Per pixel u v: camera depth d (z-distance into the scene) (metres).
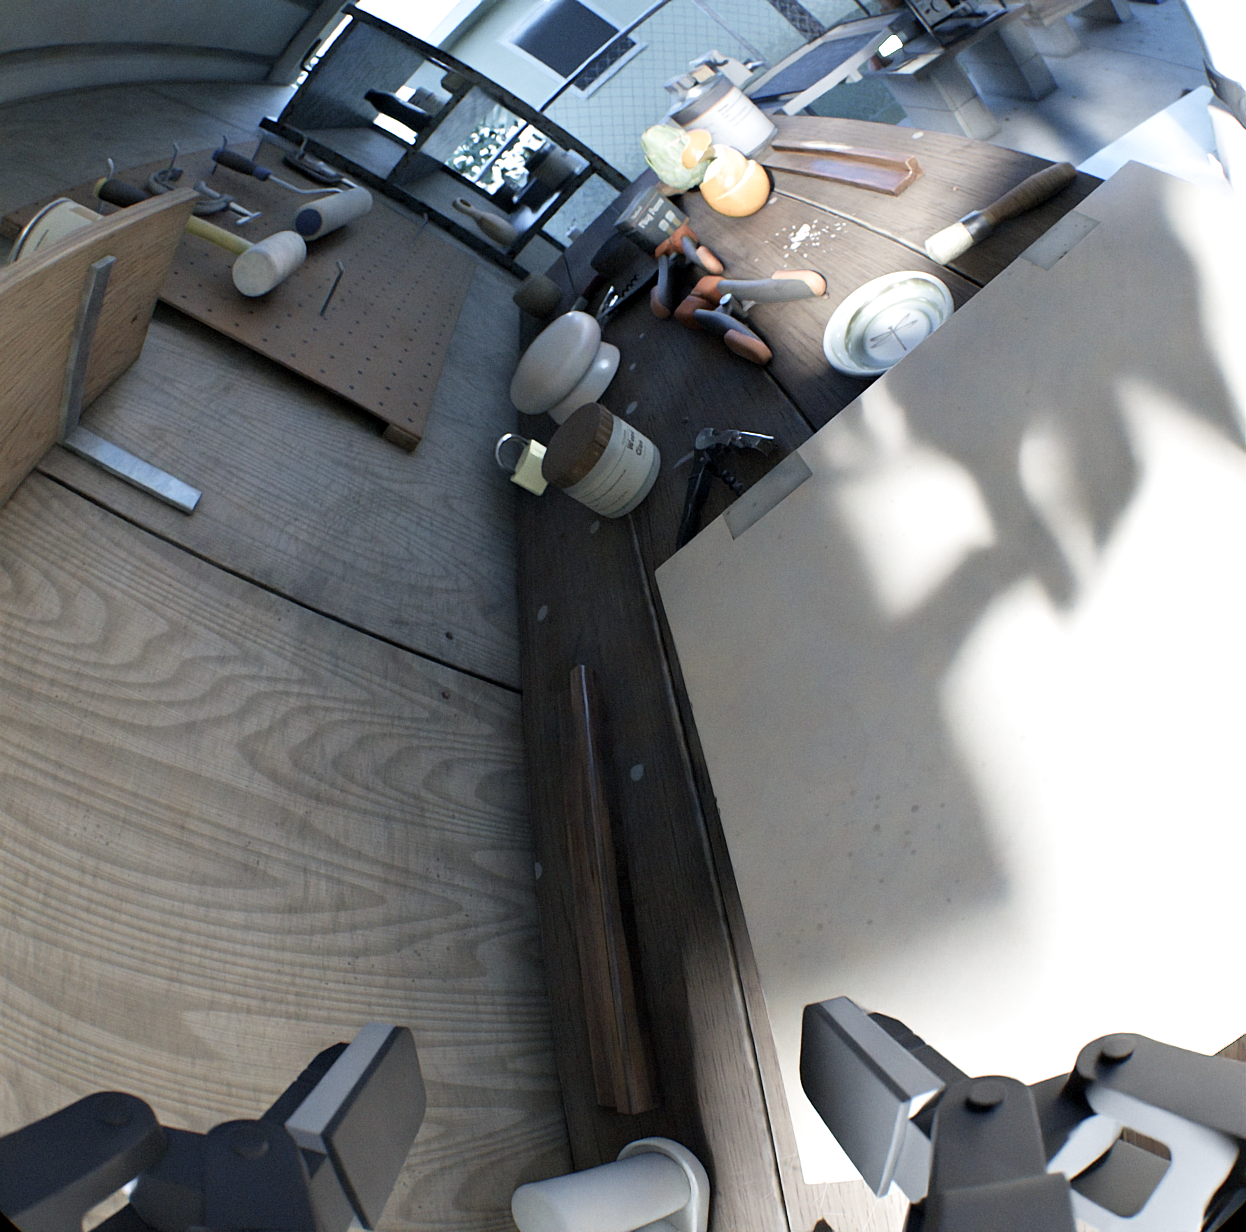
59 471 0.247
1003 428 0.174
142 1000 0.142
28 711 0.174
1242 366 0.090
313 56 1.368
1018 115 1.216
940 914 0.129
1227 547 0.093
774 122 0.620
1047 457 0.156
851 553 0.213
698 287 0.488
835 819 0.173
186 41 0.633
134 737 0.225
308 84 0.794
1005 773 0.134
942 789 0.148
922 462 0.200
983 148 0.292
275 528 0.389
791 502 0.248
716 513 0.384
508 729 0.451
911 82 1.294
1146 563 0.117
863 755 0.175
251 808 0.261
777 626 0.227
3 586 0.185
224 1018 0.170
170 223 0.247
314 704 0.336
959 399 0.194
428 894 0.310
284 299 0.516
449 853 0.341
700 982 0.240
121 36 0.380
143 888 0.182
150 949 0.164
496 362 0.888
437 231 1.157
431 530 0.529
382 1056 0.057
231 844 0.238
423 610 0.462
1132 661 0.113
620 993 0.249
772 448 0.363
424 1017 0.249
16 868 0.126
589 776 0.339
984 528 0.170
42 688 0.187
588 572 0.477
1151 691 0.105
